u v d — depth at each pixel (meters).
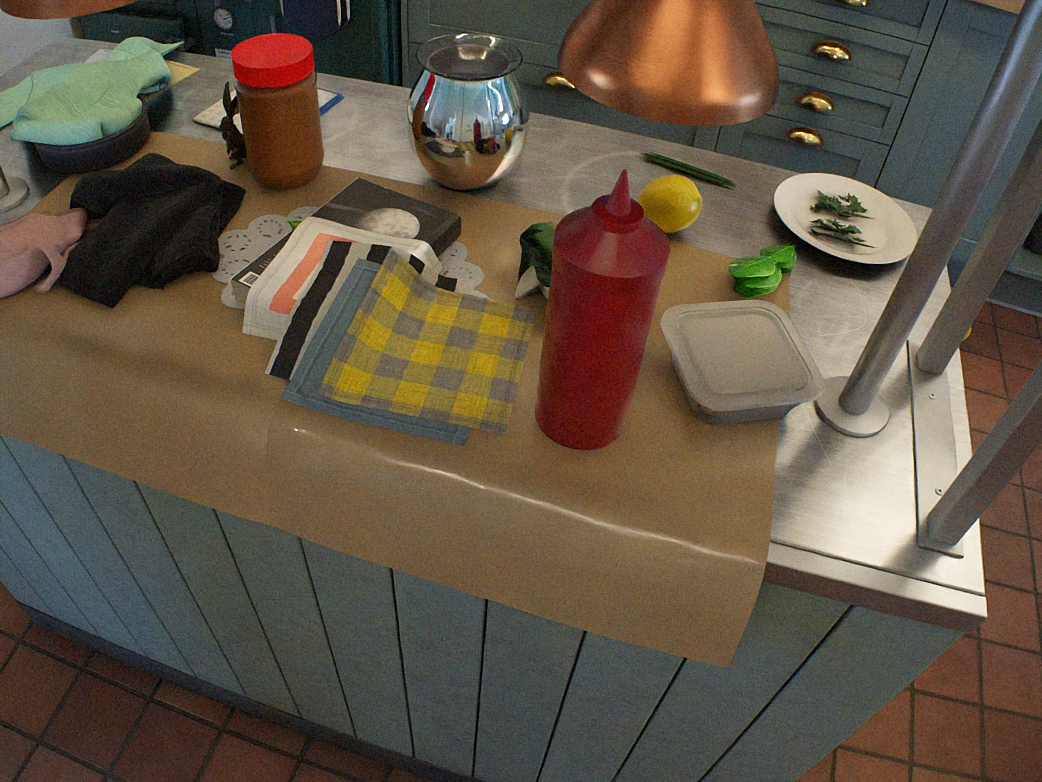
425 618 0.851
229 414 0.665
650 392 0.707
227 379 0.680
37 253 0.729
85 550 1.043
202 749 1.317
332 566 0.828
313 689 1.150
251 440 0.665
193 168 0.789
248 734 1.343
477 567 0.660
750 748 0.863
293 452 0.658
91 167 0.878
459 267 0.802
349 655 1.000
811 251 0.865
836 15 1.810
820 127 2.031
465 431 0.658
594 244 0.525
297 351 0.689
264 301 0.714
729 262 0.809
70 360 0.691
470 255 0.819
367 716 1.165
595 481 0.636
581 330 0.564
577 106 2.208
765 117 2.056
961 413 0.715
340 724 1.240
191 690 1.381
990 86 0.476
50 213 0.832
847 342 0.769
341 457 0.650
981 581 0.593
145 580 1.046
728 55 0.478
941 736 1.396
